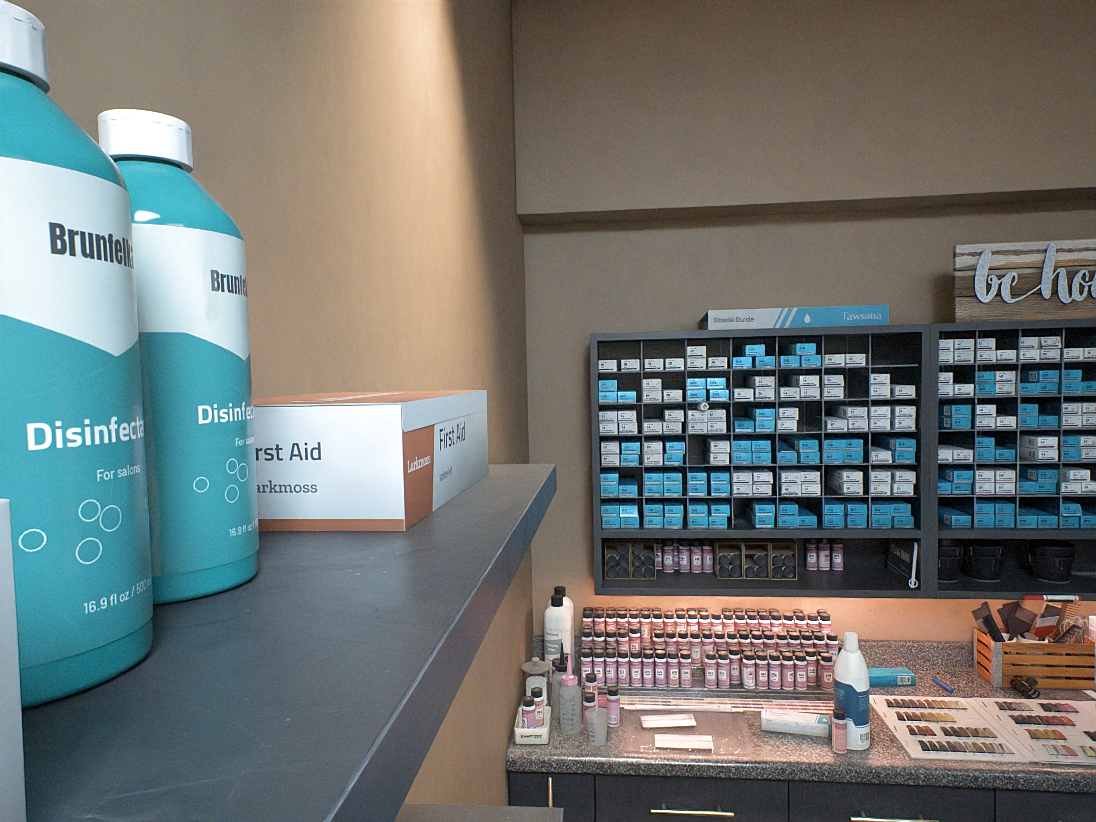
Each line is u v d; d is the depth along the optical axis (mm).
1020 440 2148
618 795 1831
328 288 754
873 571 2275
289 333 663
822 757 1790
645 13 2125
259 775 164
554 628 2218
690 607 2387
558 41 2151
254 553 318
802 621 2257
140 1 467
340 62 801
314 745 176
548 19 2150
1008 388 2063
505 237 1971
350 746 175
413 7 1101
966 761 1767
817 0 2082
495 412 1761
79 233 205
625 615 2306
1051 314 2019
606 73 2144
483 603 311
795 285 2298
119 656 218
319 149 739
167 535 284
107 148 291
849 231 2274
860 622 2342
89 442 208
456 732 1297
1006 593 2056
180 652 238
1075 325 1999
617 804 1833
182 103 508
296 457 412
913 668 2295
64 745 181
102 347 212
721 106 2122
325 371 742
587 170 2166
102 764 171
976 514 2085
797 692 2140
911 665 2310
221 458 296
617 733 1922
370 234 886
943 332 2142
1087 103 2038
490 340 1709
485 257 1663
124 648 219
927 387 2041
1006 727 1916
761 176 2123
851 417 2089
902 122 2082
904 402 2166
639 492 2369
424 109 1151
